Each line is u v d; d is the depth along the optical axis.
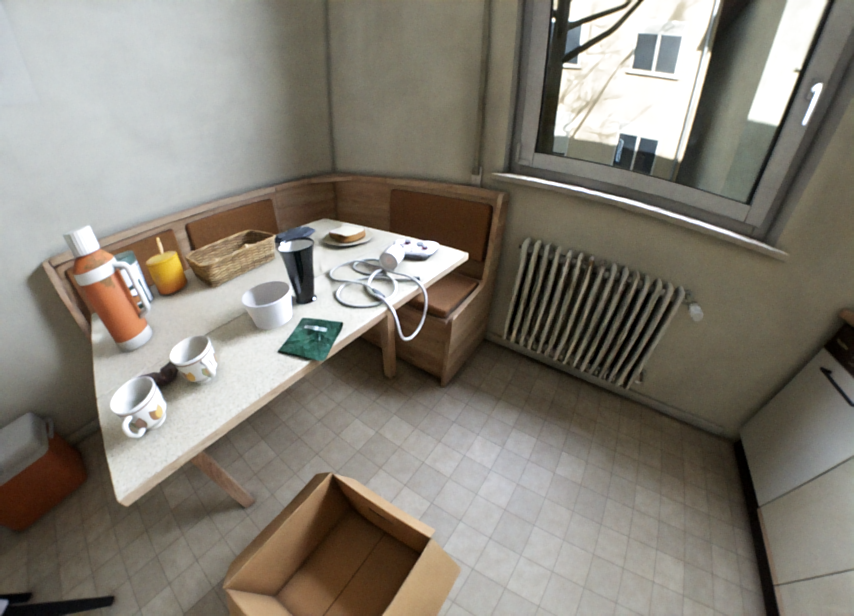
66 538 0.577
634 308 0.989
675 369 1.077
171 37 0.734
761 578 0.498
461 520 0.865
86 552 0.566
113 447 0.303
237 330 0.569
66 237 0.335
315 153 1.631
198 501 0.829
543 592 0.638
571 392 1.356
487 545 0.785
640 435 1.097
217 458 0.997
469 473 1.022
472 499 0.931
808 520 0.431
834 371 0.523
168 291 0.685
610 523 0.793
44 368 0.751
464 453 1.099
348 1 1.096
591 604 0.583
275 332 0.568
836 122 0.386
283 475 0.979
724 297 0.824
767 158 0.593
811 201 0.505
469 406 1.306
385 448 1.117
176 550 0.665
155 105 0.822
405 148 1.427
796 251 0.588
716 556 0.603
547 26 0.804
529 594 0.638
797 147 0.504
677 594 0.545
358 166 1.677
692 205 0.826
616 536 0.749
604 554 0.706
